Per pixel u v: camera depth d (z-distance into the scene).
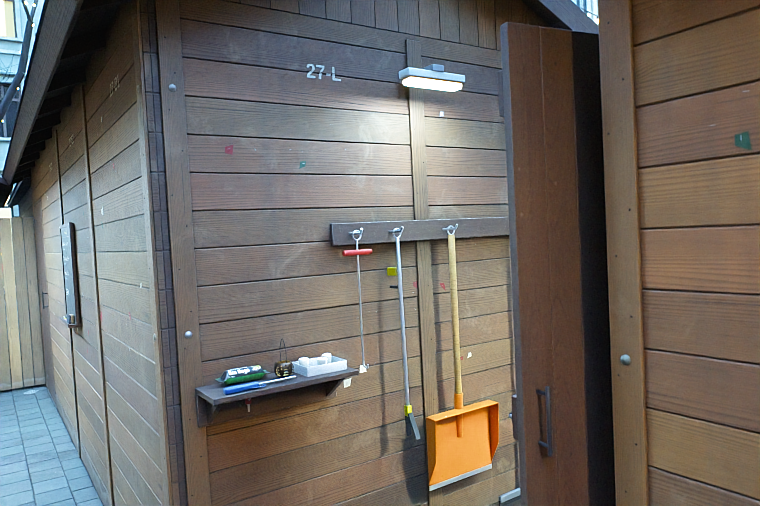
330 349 2.395
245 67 2.188
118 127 2.388
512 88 1.395
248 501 2.201
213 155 2.121
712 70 1.162
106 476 3.288
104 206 2.771
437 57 2.705
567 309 1.476
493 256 2.909
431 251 2.688
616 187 1.343
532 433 1.435
